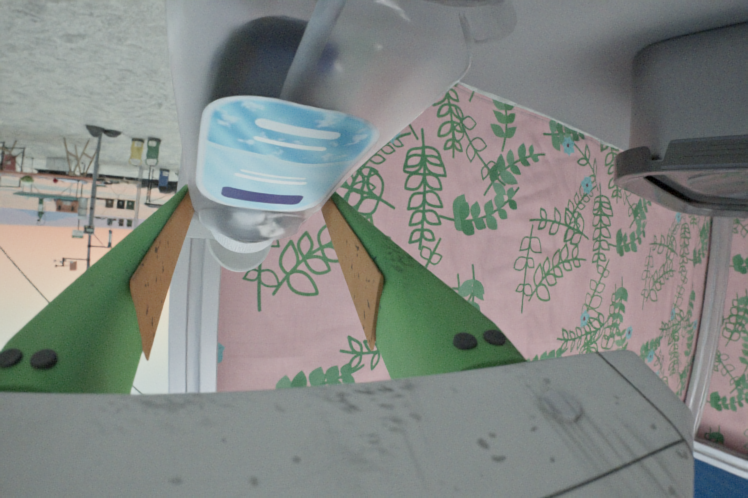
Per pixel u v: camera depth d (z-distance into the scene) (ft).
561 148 1.743
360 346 1.357
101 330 0.214
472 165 1.532
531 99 1.496
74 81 7.927
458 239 1.527
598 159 1.897
